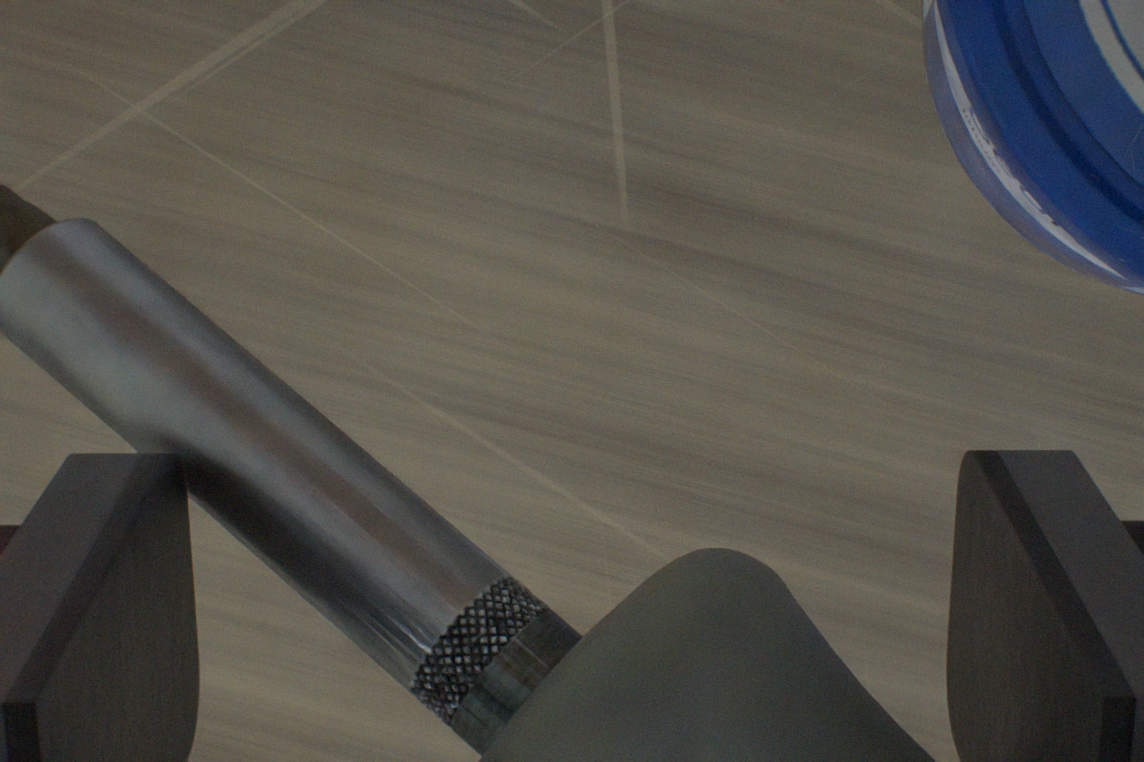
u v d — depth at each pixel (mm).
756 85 342
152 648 123
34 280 135
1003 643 120
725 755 113
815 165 342
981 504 126
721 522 344
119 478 124
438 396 346
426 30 345
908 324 342
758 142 343
